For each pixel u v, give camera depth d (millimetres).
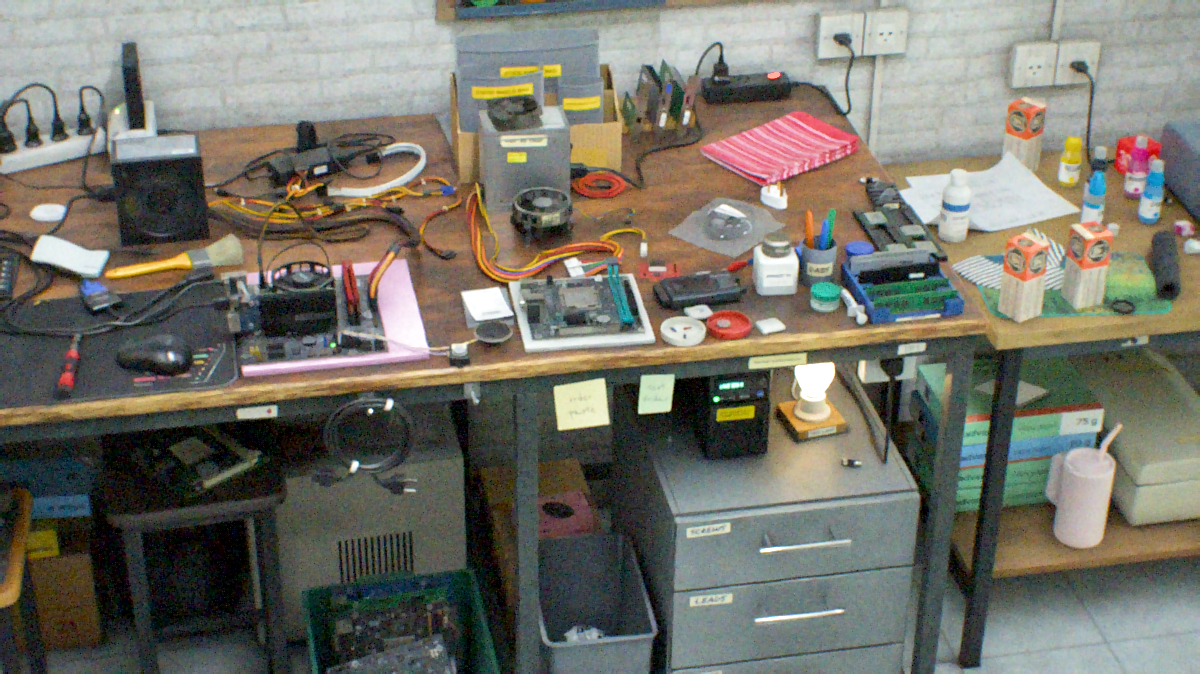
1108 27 3950
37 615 3487
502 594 3881
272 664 3824
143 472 3397
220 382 2961
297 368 2988
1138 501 3893
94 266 3236
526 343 3049
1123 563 4164
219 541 3875
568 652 3375
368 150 3581
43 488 3782
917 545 4209
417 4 3657
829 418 3483
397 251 3170
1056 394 3948
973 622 3824
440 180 3514
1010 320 3492
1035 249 3416
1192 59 4022
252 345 3023
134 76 3479
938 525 3344
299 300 3005
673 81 3601
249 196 3462
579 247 3298
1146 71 4016
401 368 3004
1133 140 3950
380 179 3521
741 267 3265
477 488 4156
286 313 3019
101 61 3599
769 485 3349
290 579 3840
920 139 3997
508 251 3308
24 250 3295
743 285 3191
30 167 3538
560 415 3089
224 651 3903
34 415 2907
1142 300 3549
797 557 3348
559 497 3886
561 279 3213
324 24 3642
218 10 3592
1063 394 3949
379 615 3670
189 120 3687
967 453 3893
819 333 3101
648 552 3512
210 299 3162
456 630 3699
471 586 3716
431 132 3681
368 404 2983
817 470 3386
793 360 3121
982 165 3994
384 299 3151
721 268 3268
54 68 3589
